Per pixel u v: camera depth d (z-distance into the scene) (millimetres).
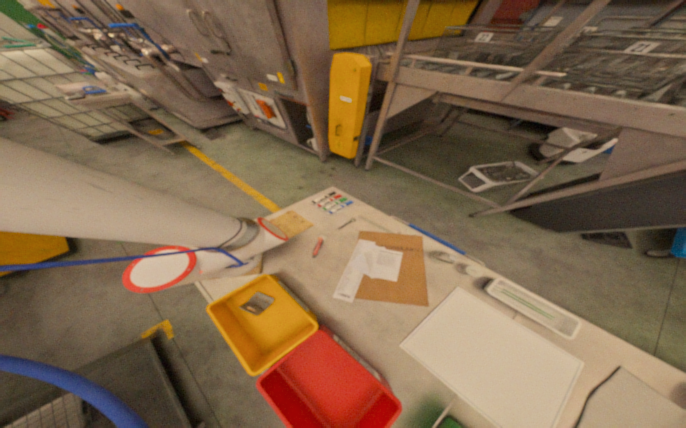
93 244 1334
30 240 1128
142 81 1886
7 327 994
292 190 1702
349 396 310
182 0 976
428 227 1413
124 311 1042
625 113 535
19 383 847
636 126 544
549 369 330
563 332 358
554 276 1156
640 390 311
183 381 847
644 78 576
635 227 984
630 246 1260
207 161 2023
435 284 433
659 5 1435
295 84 1056
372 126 1862
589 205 1024
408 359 343
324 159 1925
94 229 131
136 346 842
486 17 1355
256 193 1678
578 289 1103
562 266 1199
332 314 393
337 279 443
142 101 2851
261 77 1168
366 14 922
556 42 487
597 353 347
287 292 396
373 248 492
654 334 953
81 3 2152
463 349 350
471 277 443
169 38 1534
